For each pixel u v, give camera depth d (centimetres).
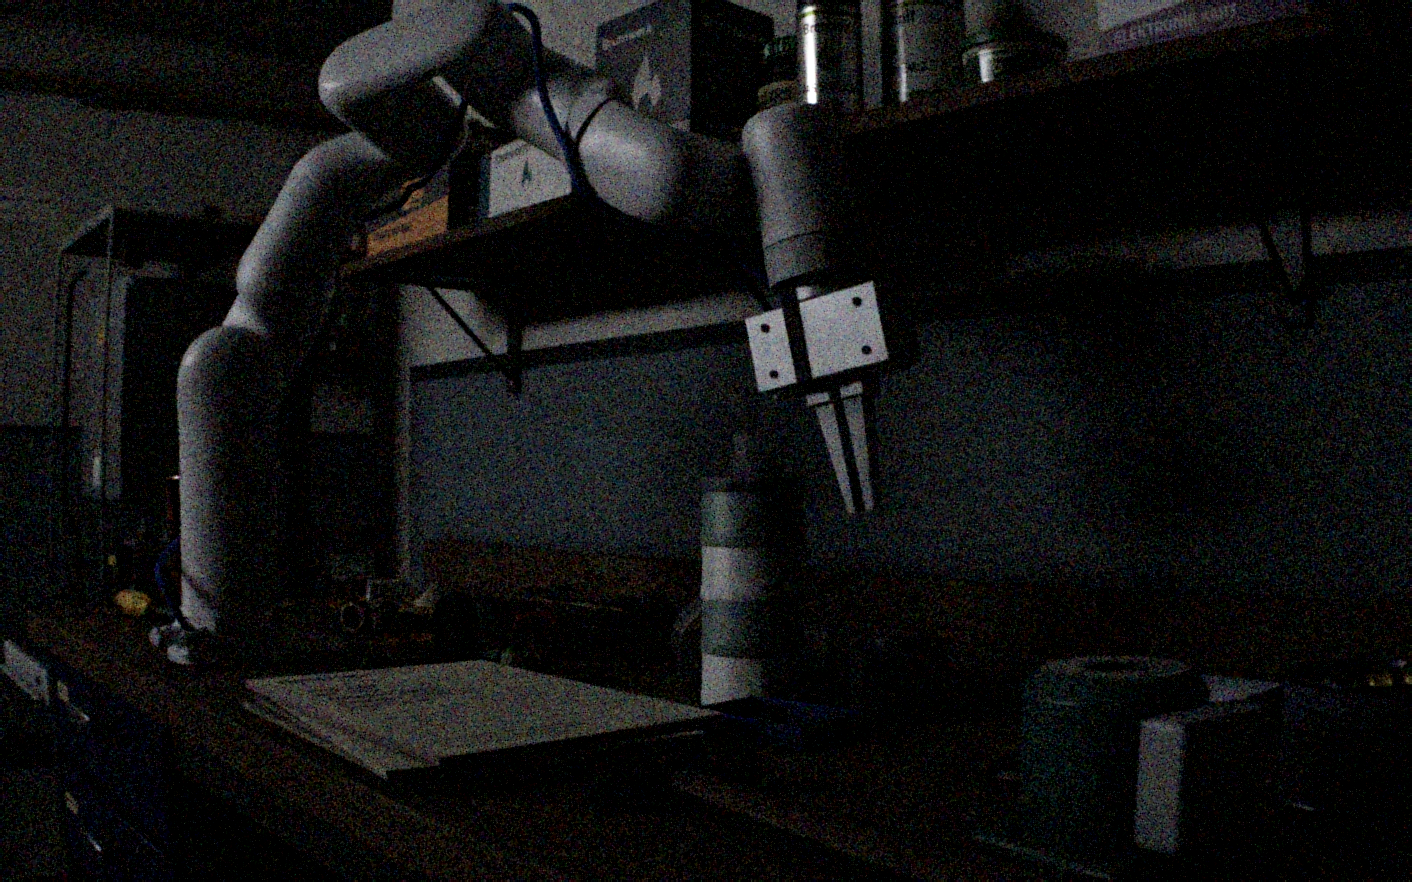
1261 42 68.8
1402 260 81.3
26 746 382.0
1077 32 102.3
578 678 104.7
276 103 454.1
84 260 402.0
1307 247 87.1
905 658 84.4
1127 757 48.5
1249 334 91.0
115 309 176.9
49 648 127.9
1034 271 106.1
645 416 145.1
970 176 106.3
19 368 385.4
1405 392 81.3
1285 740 59.0
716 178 88.9
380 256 151.2
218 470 105.3
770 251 88.2
